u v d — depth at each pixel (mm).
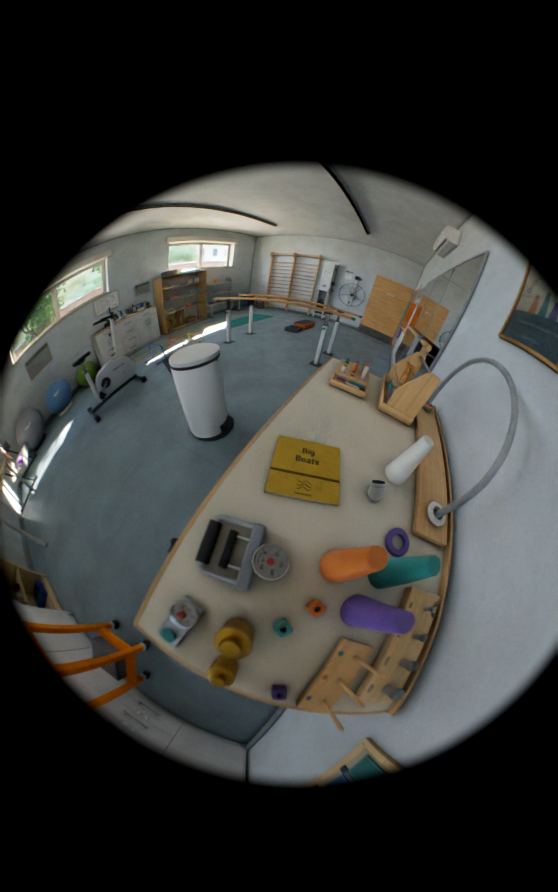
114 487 982
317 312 4449
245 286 3992
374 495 412
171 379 1755
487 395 392
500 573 187
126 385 1635
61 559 478
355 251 2262
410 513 433
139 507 973
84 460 993
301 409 566
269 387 1849
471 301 404
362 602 260
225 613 257
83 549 648
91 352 1379
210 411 1160
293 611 282
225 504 370
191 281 2219
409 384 510
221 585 285
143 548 847
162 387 1657
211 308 3338
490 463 346
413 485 486
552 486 109
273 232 1957
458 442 546
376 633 267
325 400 616
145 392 1584
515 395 180
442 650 197
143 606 214
